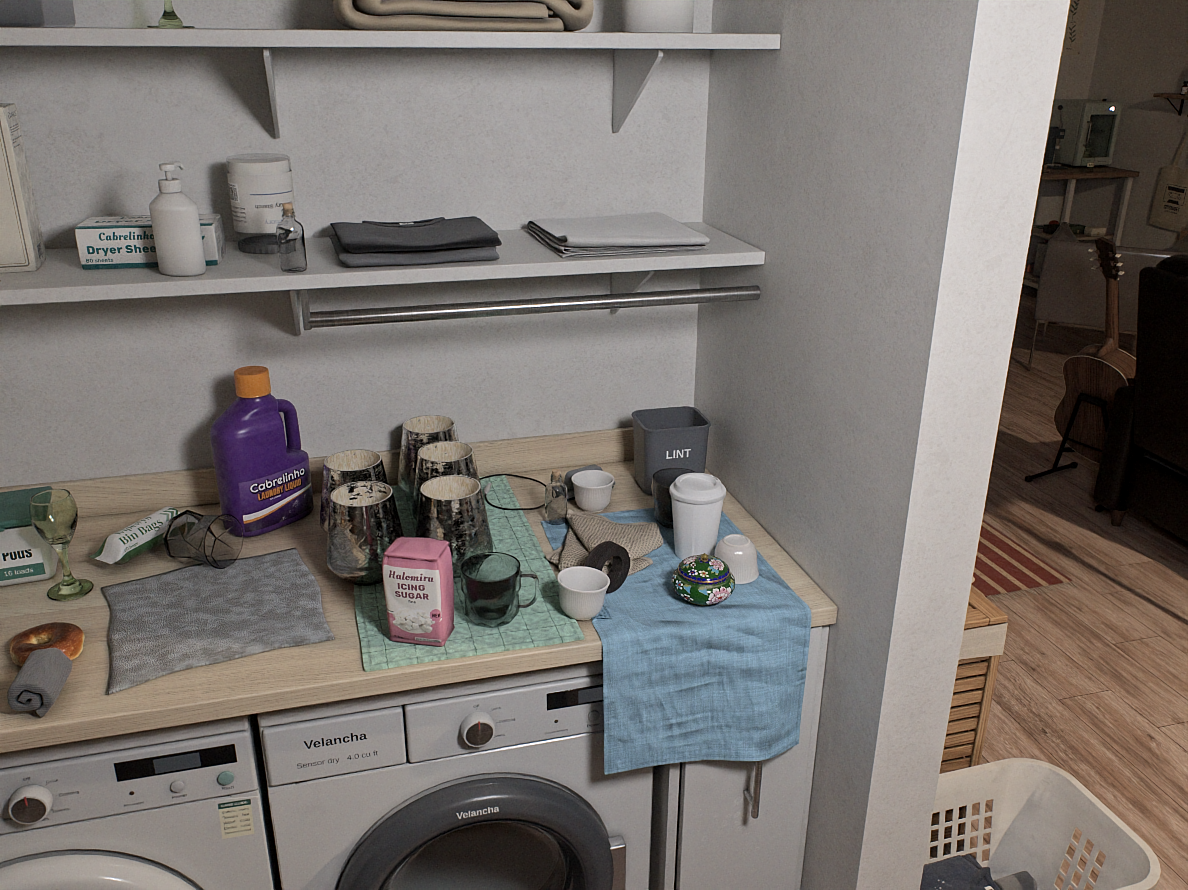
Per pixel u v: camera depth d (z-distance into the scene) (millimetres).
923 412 1326
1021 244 1272
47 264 1583
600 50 1821
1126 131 6851
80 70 1614
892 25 1305
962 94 1182
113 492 1856
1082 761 2651
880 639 1485
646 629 1522
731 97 1804
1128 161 6860
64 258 1624
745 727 1589
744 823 1721
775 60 1627
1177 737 2745
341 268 1576
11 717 1323
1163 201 6565
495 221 1882
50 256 1637
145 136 1674
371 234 1656
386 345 1912
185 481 1885
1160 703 2884
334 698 1409
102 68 1621
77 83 1620
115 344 1780
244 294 1808
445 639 1478
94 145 1658
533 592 1619
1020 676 2998
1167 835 2409
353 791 1535
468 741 1528
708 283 1993
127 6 1600
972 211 1235
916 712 1525
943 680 1516
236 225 1661
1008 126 1206
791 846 1773
